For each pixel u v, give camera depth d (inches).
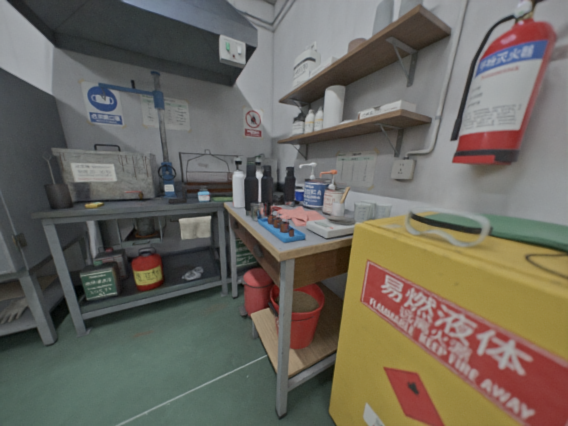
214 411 31.78
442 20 27.71
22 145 38.76
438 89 28.87
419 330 17.02
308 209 45.75
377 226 21.58
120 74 55.97
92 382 35.47
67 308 53.24
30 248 38.12
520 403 11.95
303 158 62.55
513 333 11.94
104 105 55.92
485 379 13.33
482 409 13.64
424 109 30.75
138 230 50.16
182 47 58.93
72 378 36.03
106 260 53.95
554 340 10.59
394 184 36.27
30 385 34.72
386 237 19.07
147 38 54.89
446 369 15.43
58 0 42.94
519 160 22.58
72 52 50.74
